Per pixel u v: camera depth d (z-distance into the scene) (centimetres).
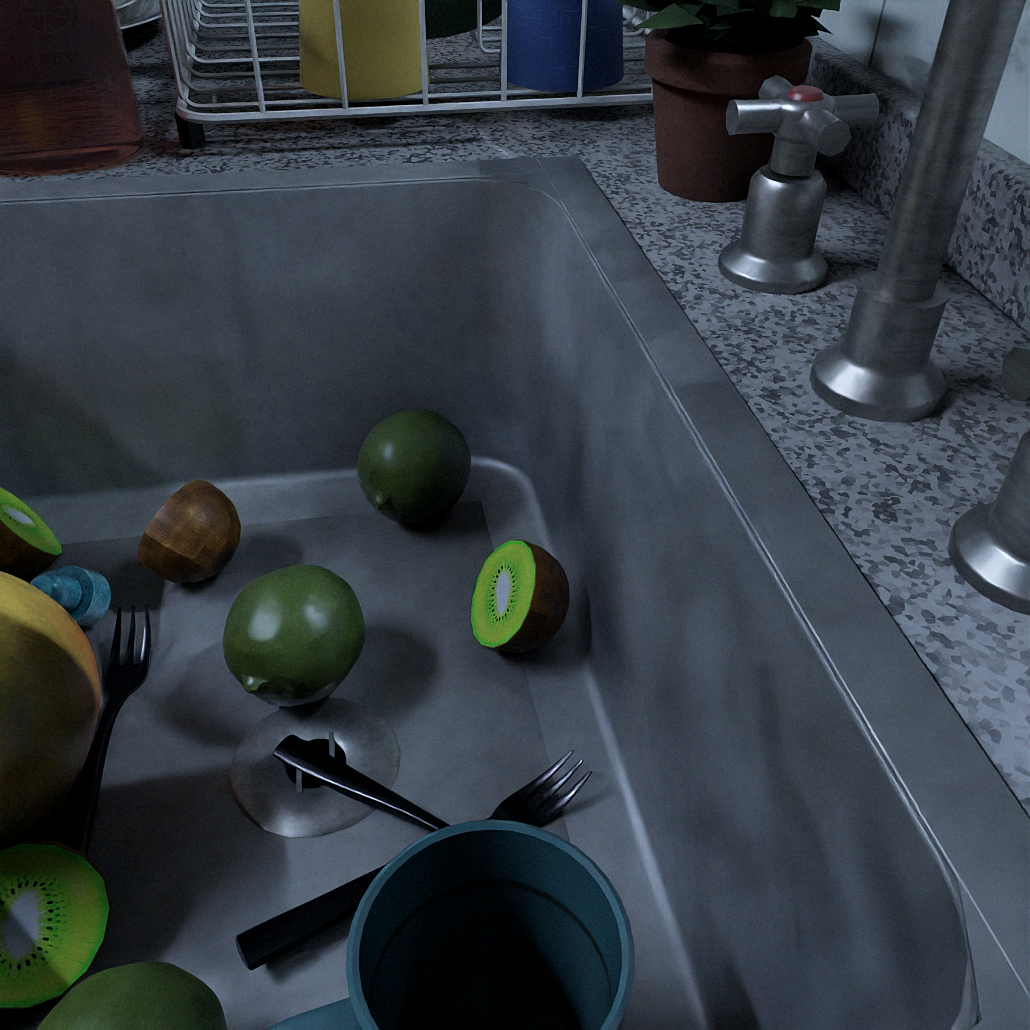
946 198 31.2
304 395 57.5
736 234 47.4
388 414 59.3
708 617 33.5
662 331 39.3
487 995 35.8
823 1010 27.1
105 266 51.1
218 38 66.8
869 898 24.3
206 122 53.0
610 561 44.6
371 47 54.8
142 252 51.1
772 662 28.8
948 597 28.0
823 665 25.9
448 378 58.7
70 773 37.1
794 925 28.5
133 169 52.6
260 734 45.3
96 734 44.2
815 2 43.9
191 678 48.0
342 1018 27.5
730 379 37.0
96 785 42.4
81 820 41.1
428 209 52.6
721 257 44.1
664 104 48.4
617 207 49.7
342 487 60.0
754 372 37.4
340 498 59.1
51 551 51.9
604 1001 31.4
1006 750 23.9
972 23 28.2
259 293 53.5
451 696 47.4
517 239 53.4
